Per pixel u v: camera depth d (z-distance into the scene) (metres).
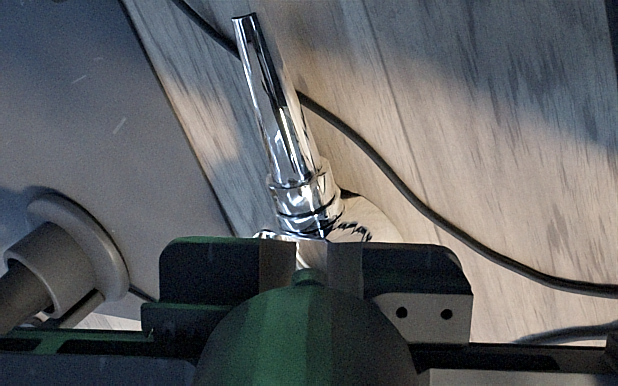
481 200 0.284
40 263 0.462
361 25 0.267
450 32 0.247
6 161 0.502
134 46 0.346
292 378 0.115
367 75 0.279
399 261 0.179
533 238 0.280
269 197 0.361
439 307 0.168
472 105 0.260
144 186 0.417
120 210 0.451
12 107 0.451
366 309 0.153
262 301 0.152
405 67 0.267
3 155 0.499
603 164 0.244
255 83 0.277
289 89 0.282
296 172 0.294
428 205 0.302
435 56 0.257
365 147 0.297
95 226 0.469
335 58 0.283
